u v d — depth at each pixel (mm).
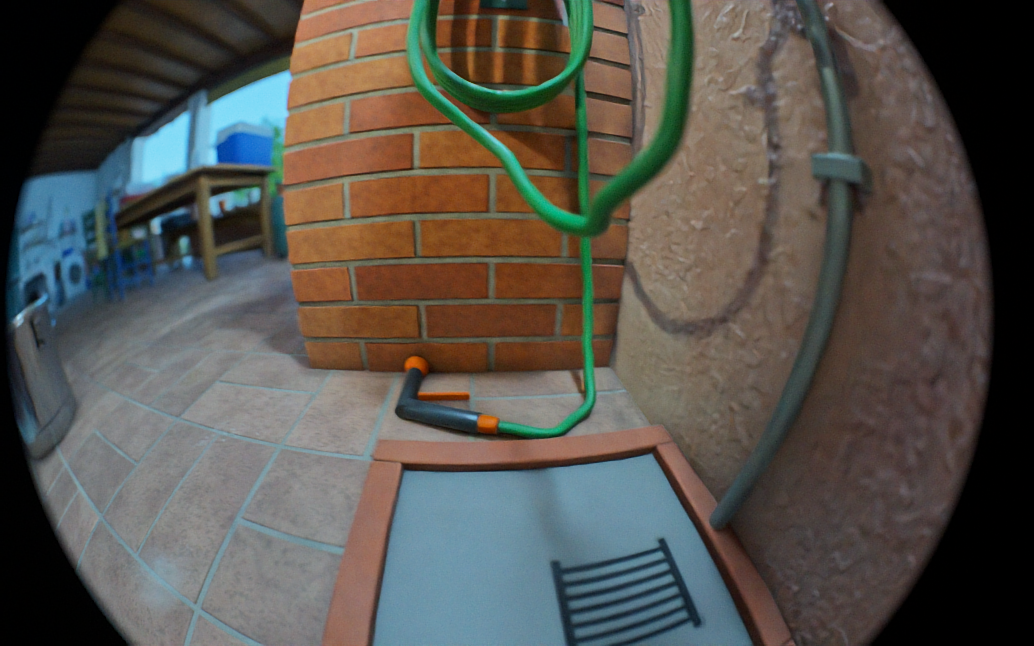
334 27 324
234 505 232
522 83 400
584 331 503
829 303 126
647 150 148
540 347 569
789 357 184
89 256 840
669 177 360
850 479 92
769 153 181
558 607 181
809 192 146
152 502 163
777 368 198
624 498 295
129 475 170
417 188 455
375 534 232
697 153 290
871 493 66
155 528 133
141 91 1079
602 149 448
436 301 527
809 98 111
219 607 103
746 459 220
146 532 117
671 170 352
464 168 451
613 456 351
